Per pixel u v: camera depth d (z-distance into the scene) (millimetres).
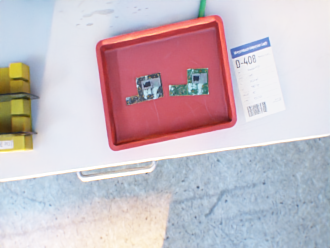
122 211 1539
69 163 646
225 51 608
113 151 643
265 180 1514
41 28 656
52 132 649
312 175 1505
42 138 650
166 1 646
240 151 1522
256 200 1513
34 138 650
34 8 657
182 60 637
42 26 656
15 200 1563
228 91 607
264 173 1515
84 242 1544
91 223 1545
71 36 652
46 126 650
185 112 635
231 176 1521
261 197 1513
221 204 1520
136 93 640
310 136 627
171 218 1529
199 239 1520
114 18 650
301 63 631
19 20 658
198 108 634
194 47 637
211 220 1520
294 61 632
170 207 1530
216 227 1518
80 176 758
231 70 637
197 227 1522
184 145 637
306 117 628
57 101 650
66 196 1553
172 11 645
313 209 1501
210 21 612
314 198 1502
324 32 631
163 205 1532
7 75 650
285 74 632
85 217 1546
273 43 634
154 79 637
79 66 650
